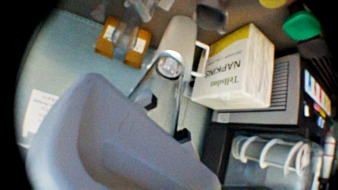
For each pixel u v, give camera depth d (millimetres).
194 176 137
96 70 611
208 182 159
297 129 402
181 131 200
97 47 530
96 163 62
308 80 453
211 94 502
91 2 490
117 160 76
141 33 608
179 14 483
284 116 448
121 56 662
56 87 536
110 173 67
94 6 511
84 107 65
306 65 454
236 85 417
